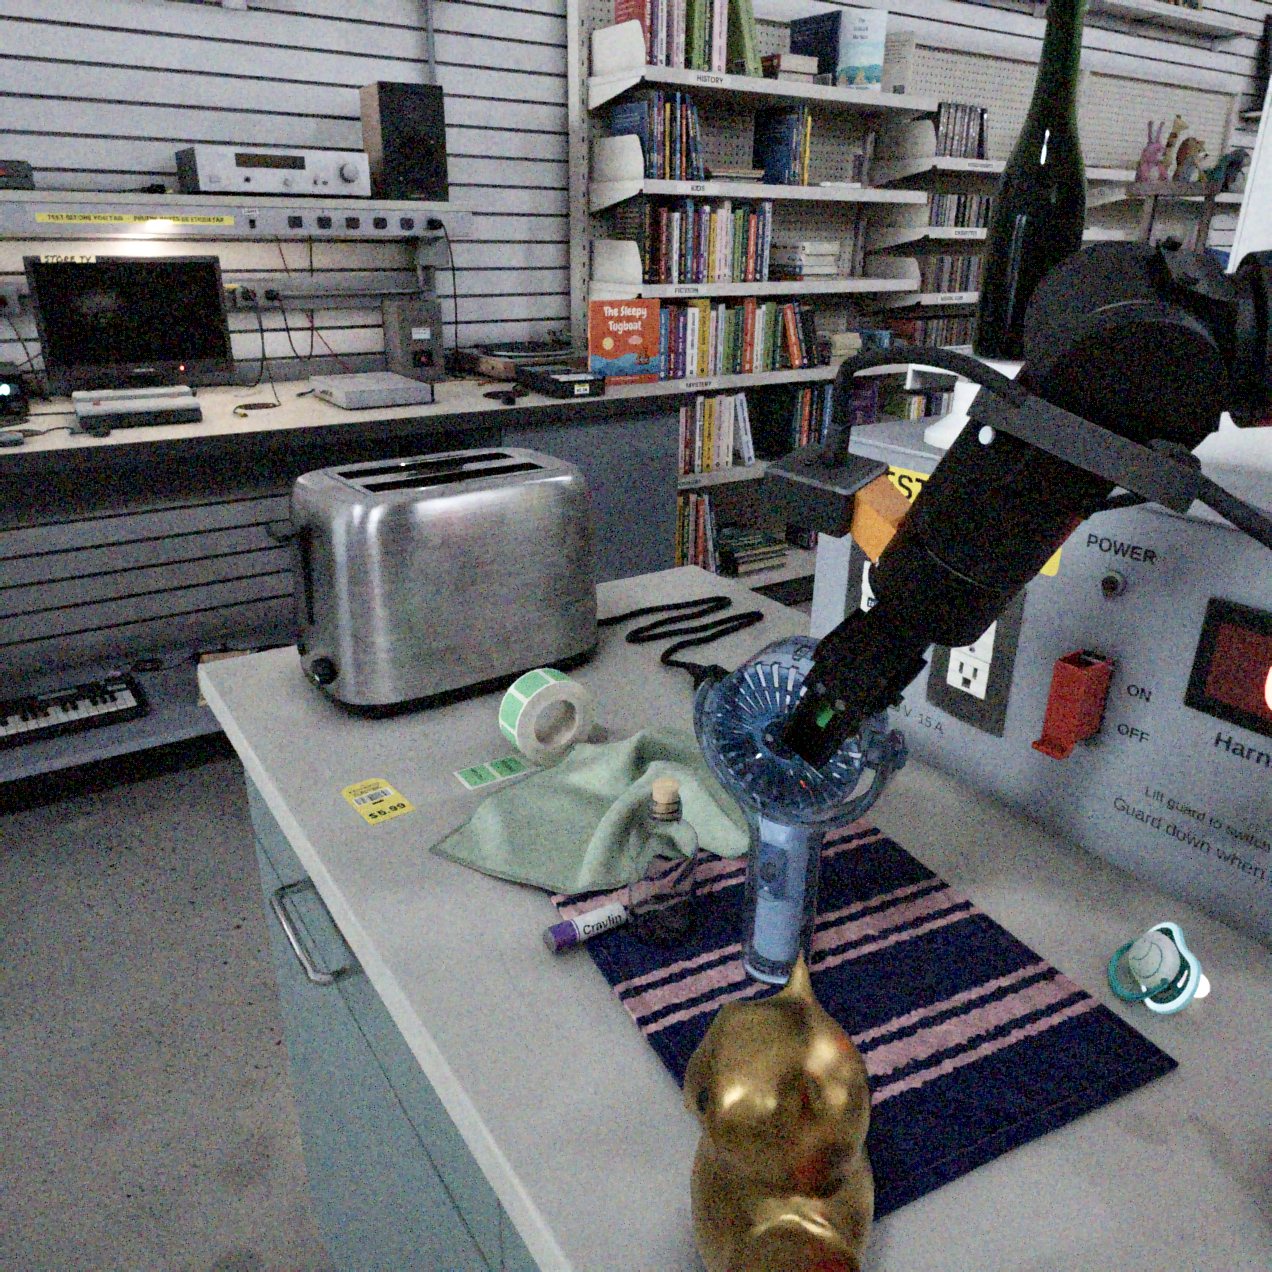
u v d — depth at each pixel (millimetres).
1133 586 616
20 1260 1289
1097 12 4057
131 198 2159
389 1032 688
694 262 2985
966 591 394
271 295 2583
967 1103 477
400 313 2665
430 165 2532
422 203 2504
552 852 664
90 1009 1703
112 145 2374
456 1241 647
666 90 2956
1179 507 323
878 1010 534
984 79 3775
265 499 2840
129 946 1853
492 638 881
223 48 2435
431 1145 652
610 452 2603
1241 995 553
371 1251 928
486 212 2927
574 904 615
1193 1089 491
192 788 2378
